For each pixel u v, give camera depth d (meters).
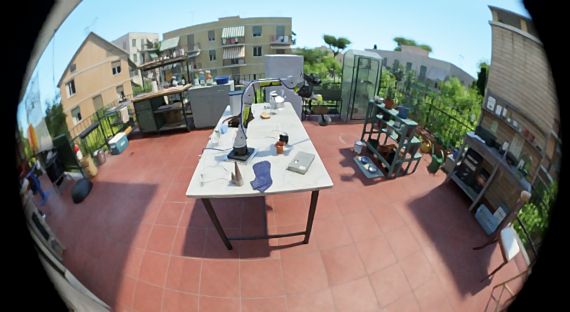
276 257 1.187
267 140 1.283
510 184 0.752
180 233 1.267
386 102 1.970
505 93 0.791
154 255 0.992
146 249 1.013
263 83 0.873
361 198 1.740
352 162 2.330
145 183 1.765
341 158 2.416
